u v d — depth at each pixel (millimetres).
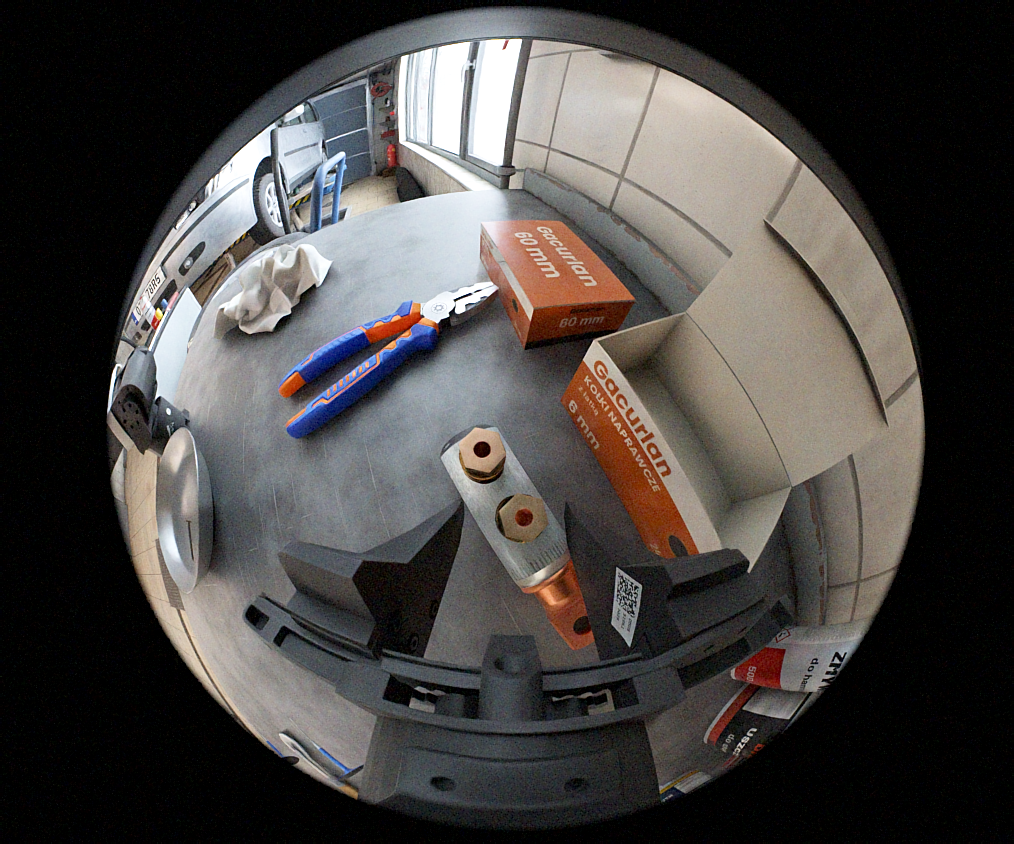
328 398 138
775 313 88
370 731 56
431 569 78
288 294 181
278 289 166
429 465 149
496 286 199
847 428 56
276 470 129
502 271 187
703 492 158
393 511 134
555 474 156
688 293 207
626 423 122
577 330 191
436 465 149
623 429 126
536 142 298
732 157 82
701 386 158
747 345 113
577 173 278
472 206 309
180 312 262
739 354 121
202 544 61
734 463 147
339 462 140
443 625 110
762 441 119
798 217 64
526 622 117
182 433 83
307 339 176
